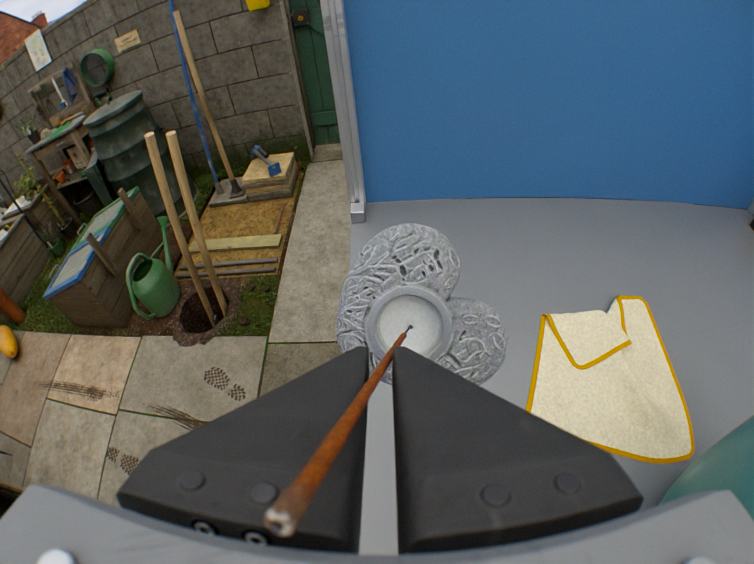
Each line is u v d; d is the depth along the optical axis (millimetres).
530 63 437
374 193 654
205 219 2064
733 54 303
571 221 598
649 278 490
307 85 2008
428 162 598
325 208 1949
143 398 1246
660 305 452
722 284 455
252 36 1595
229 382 1287
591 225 587
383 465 362
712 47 315
